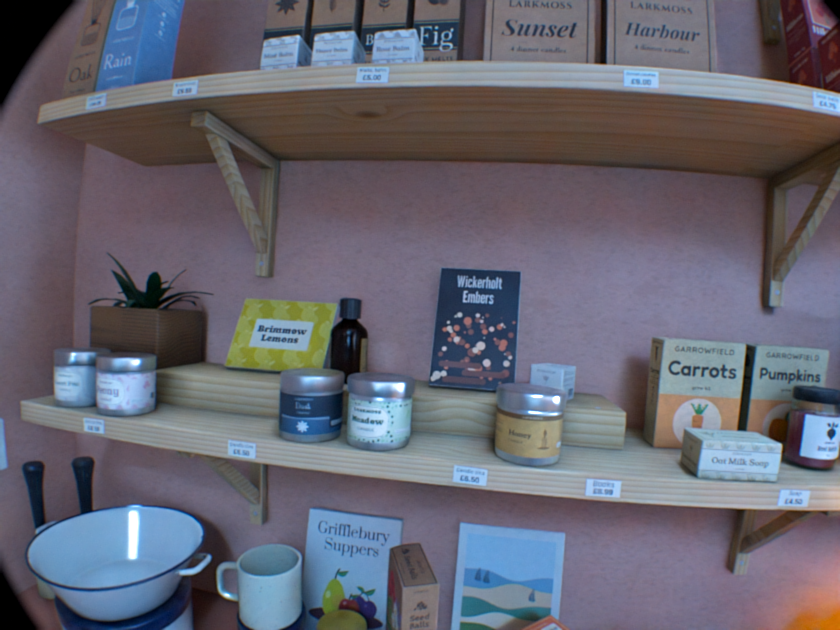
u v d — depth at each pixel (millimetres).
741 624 618
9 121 548
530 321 638
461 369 592
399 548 577
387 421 450
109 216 718
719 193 596
